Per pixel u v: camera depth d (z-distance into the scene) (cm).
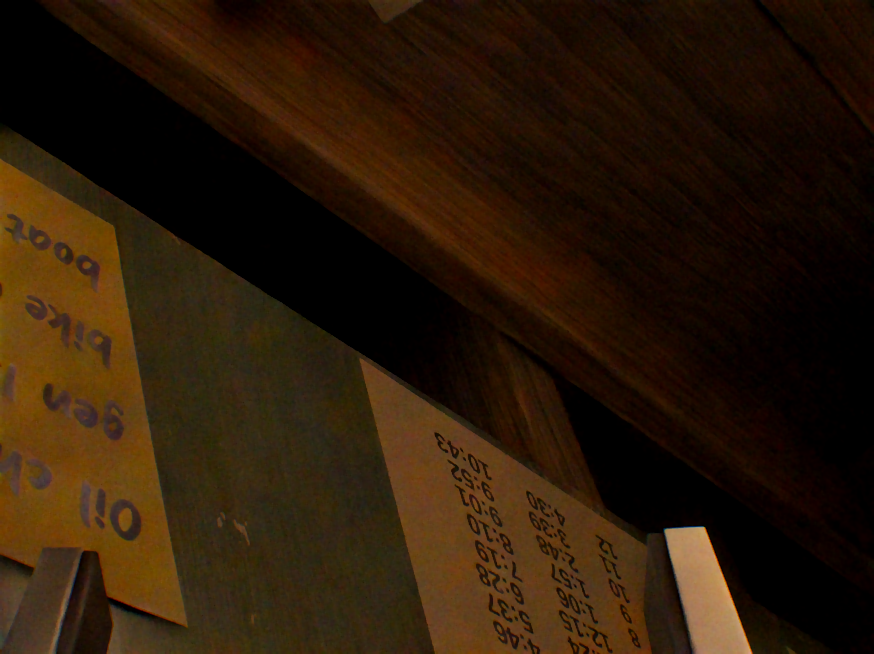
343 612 33.7
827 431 82.4
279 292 68.2
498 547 42.5
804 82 64.7
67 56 66.4
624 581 48.5
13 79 60.7
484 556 41.3
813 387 79.4
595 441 90.0
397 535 38.2
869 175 69.5
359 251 67.1
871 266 73.9
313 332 42.1
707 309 73.1
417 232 54.1
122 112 67.2
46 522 27.1
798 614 90.8
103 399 31.3
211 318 37.8
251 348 38.5
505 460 47.1
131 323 34.5
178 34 46.9
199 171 69.8
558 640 41.6
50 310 31.8
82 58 67.6
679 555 17.0
